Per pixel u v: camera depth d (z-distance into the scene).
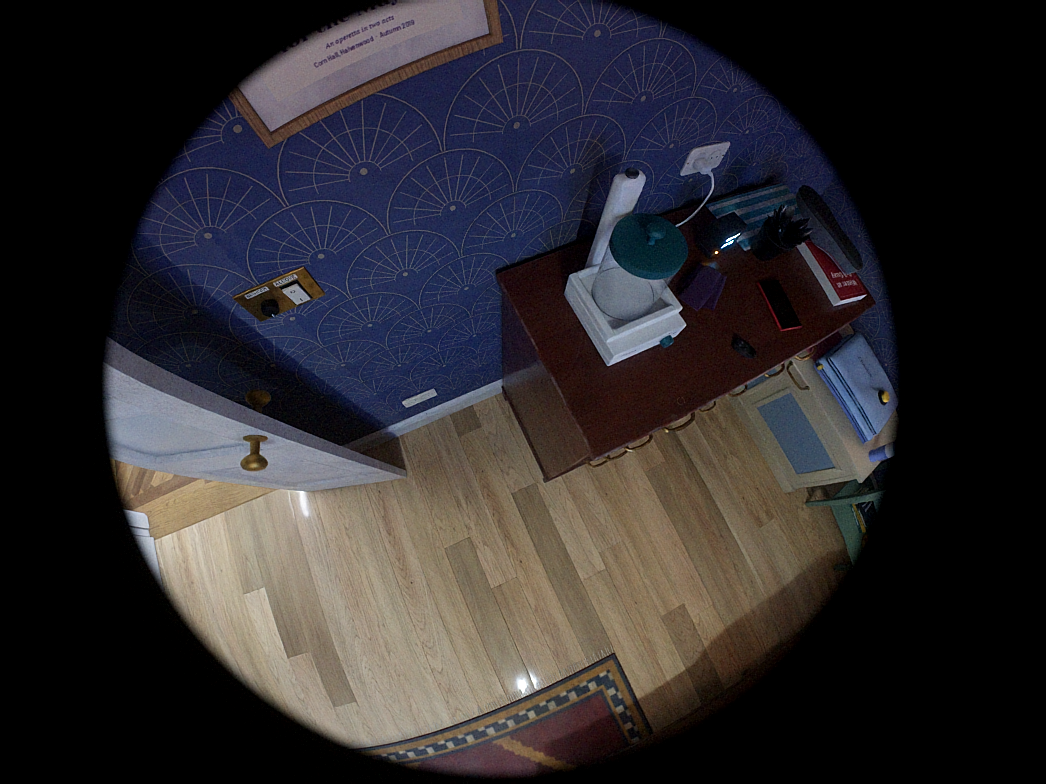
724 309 0.820
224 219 0.468
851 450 1.163
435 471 1.652
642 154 0.716
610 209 0.625
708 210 0.937
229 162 0.401
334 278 0.680
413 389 1.329
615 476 1.636
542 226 0.808
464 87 0.456
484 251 0.803
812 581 1.428
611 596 1.454
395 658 1.369
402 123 0.468
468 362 1.322
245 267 0.559
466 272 0.844
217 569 1.480
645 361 0.773
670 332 0.731
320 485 1.462
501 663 1.365
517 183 0.662
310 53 0.312
